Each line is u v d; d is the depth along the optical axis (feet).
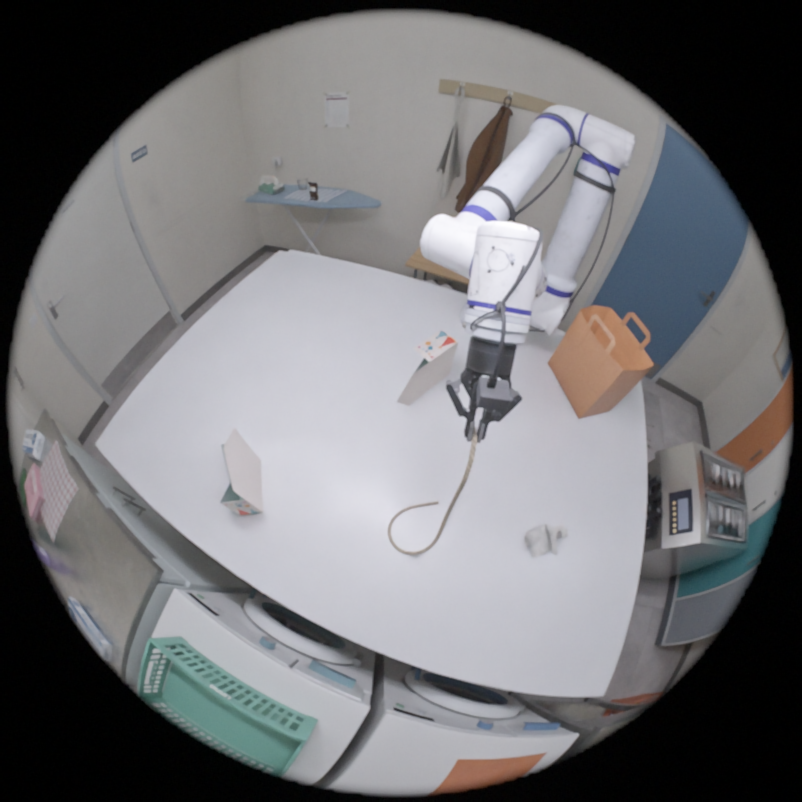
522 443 3.007
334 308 3.974
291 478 2.682
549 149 1.679
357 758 1.300
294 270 4.475
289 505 2.542
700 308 5.120
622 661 3.511
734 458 3.701
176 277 6.846
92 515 2.077
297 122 5.673
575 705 2.745
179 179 5.301
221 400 3.092
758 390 4.169
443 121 4.840
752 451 3.149
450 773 1.168
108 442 2.659
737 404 5.085
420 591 2.212
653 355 6.873
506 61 3.139
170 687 1.358
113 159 2.989
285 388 3.224
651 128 2.781
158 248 5.853
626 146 1.461
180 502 2.432
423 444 2.953
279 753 1.193
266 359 3.437
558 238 2.499
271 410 3.063
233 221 7.835
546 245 6.245
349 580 2.232
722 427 5.597
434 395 3.275
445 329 3.850
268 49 3.502
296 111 5.393
